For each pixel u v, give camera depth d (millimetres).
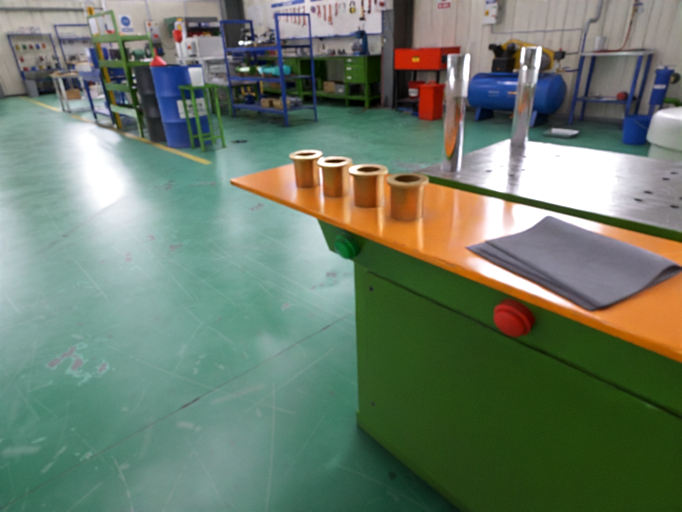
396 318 958
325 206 740
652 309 430
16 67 12639
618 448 659
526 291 470
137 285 2164
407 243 593
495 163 934
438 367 908
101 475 1202
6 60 12451
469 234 610
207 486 1157
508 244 562
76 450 1281
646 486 646
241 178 920
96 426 1360
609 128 4978
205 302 1991
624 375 461
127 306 1991
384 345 1026
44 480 1196
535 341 535
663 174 812
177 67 4686
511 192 761
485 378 818
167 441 1296
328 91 8165
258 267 2279
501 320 518
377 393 1120
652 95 4472
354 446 1249
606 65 5097
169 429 1336
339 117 6576
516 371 757
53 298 2087
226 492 1139
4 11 12102
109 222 2982
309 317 1844
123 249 2565
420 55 6220
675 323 408
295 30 8889
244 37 8566
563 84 4991
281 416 1362
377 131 5452
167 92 4795
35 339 1792
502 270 514
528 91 991
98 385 1527
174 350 1685
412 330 931
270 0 9216
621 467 666
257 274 2210
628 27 4823
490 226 632
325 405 1395
